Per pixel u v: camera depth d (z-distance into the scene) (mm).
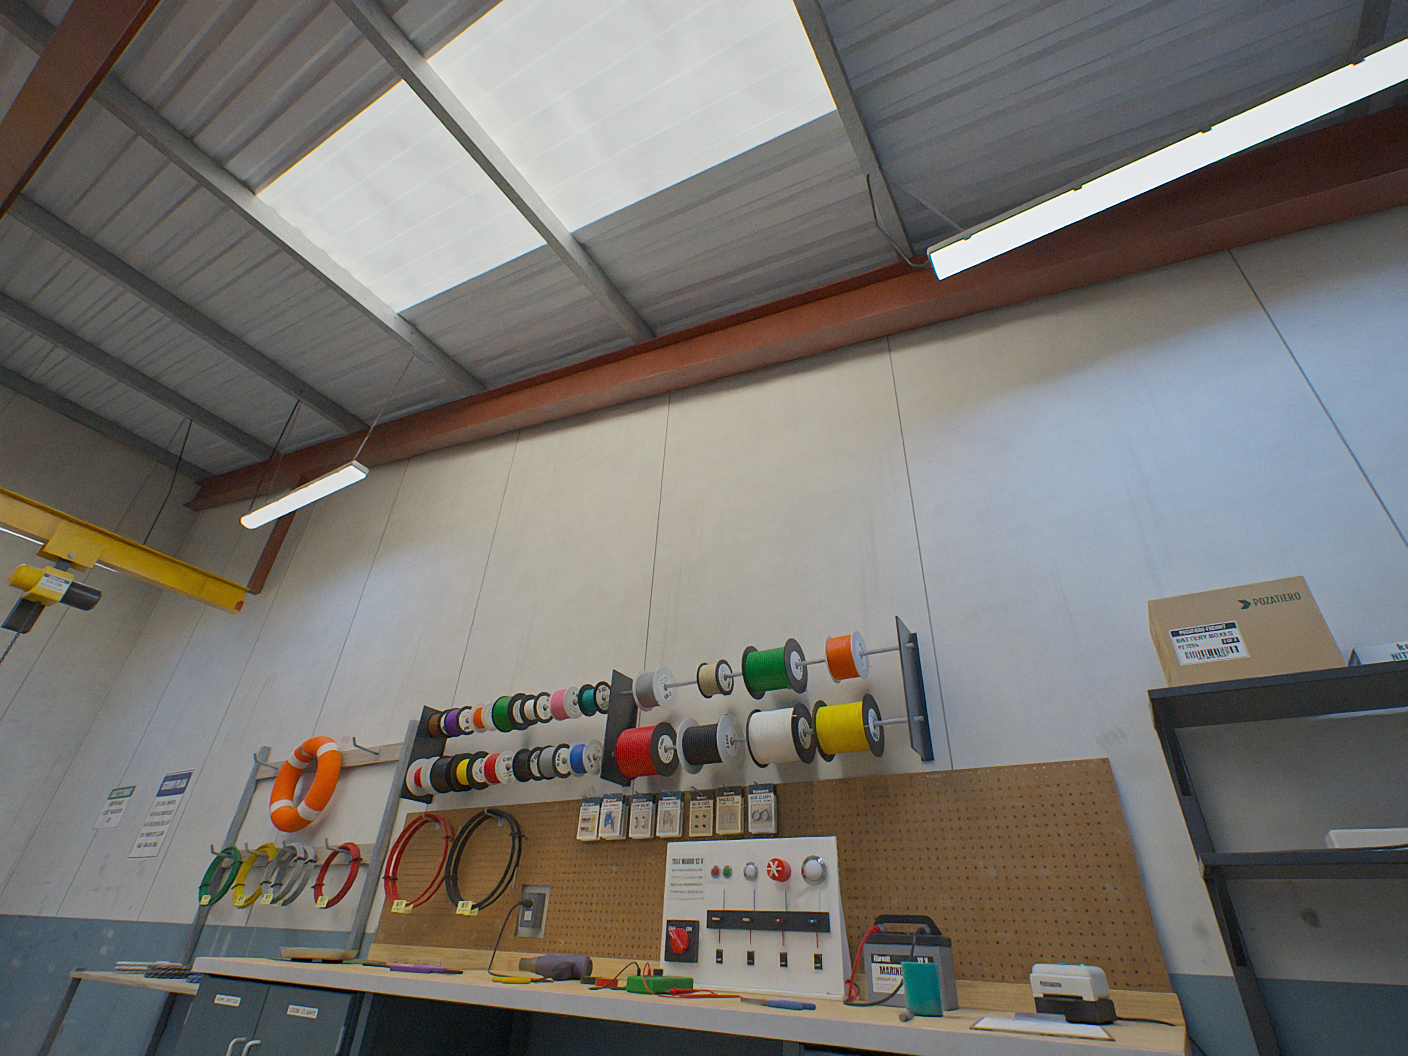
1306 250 2232
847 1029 1249
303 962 2359
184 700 5153
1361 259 2125
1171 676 1672
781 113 2683
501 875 2723
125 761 5187
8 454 5975
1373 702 1556
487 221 3452
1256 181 2325
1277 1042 1409
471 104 2902
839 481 2806
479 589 3800
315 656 4416
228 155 3431
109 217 4023
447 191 3331
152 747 5054
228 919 3564
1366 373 1964
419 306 4148
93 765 5474
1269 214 2206
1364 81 1696
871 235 3076
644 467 3540
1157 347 2346
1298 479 1926
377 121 3070
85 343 5302
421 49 2744
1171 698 1591
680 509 3238
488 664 3440
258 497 6464
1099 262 2481
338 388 5201
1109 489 2197
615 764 2477
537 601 3476
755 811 2246
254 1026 2085
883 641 2359
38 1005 4146
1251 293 2261
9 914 4966
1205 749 1744
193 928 3605
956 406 2675
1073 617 2067
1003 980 1718
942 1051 1160
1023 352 2630
